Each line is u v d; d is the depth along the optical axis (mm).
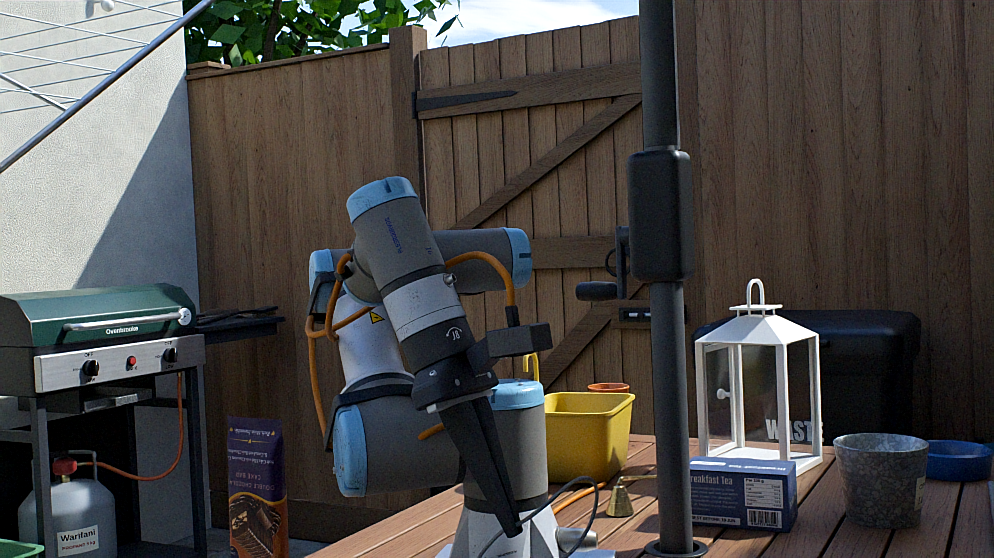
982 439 2439
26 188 3205
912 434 2619
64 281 3323
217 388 3850
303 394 3632
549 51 3096
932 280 2571
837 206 2684
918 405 2610
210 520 3891
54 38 3312
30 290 3209
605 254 3014
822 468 1458
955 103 2530
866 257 2652
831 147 2682
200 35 9919
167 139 3738
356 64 3439
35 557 2588
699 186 2859
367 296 926
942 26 2533
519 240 950
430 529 1231
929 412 2601
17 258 3171
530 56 3134
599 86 2994
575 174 3077
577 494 1341
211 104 3779
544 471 995
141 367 2922
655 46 1075
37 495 2667
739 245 2812
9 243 3147
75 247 3365
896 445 1224
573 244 3064
